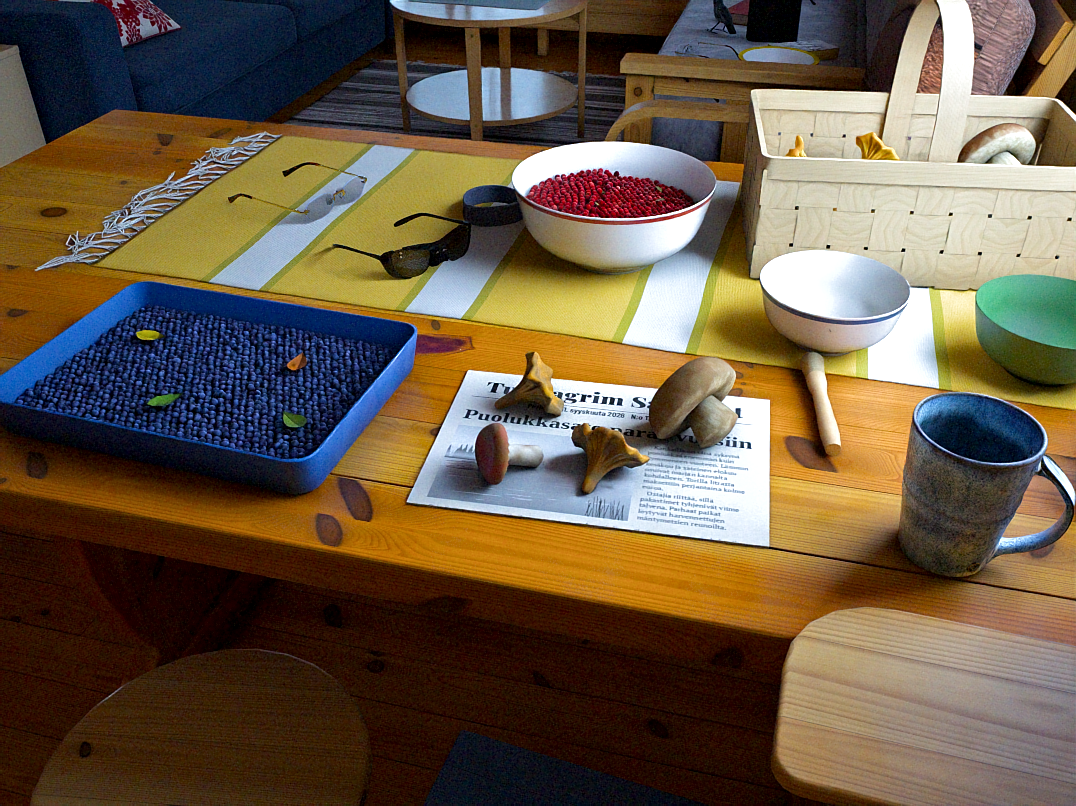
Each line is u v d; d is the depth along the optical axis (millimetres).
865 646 654
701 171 1193
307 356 989
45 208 1347
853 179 1070
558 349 1034
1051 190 1053
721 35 3078
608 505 823
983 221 1082
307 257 1213
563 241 1104
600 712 1540
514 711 1543
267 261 1205
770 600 736
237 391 934
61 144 1554
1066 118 1188
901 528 771
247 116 3462
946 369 995
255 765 945
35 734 1513
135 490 847
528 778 932
